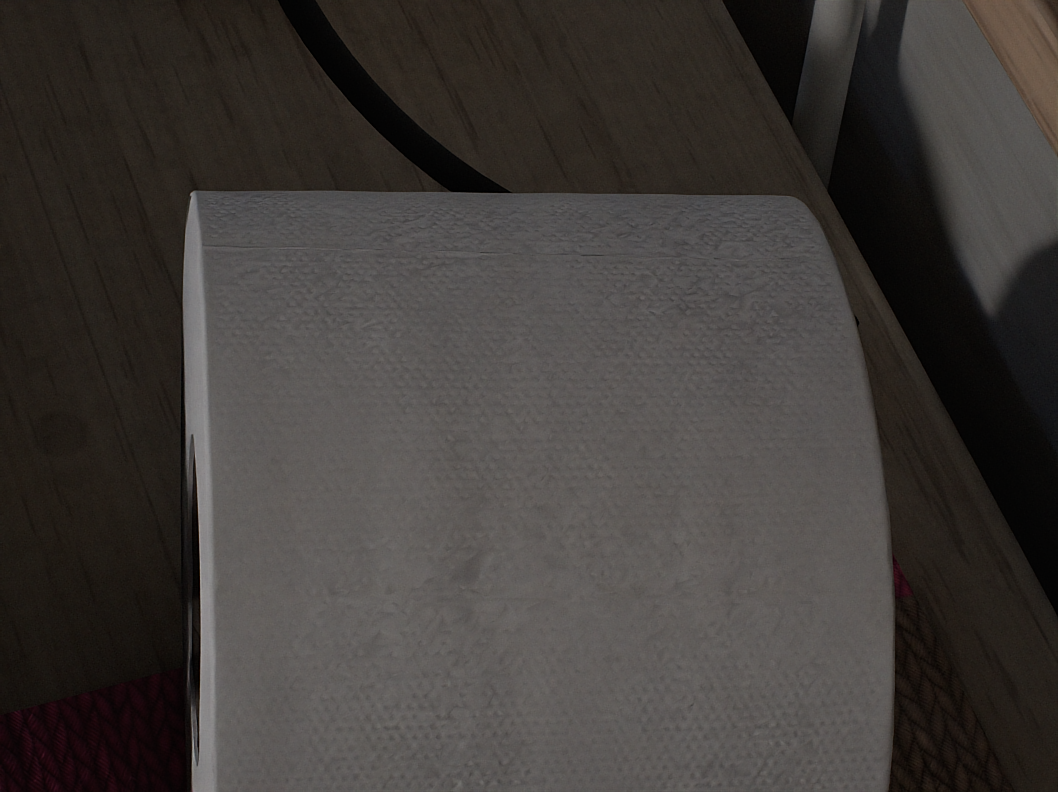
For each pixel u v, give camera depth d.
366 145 0.482
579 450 0.327
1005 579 0.447
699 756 0.326
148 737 0.409
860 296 0.476
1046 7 0.290
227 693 0.316
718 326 0.340
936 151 0.494
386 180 0.478
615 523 0.325
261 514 0.319
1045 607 0.445
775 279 0.347
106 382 0.448
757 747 0.327
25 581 0.426
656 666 0.324
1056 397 0.473
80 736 0.408
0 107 0.478
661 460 0.328
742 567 0.326
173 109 0.482
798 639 0.326
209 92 0.485
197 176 0.474
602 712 0.323
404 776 0.321
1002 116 0.468
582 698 0.322
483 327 0.335
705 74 0.500
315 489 0.321
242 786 0.318
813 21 0.490
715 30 0.507
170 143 0.478
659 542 0.325
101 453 0.441
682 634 0.324
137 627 0.424
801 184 0.488
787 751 0.328
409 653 0.319
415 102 0.489
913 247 0.511
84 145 0.475
